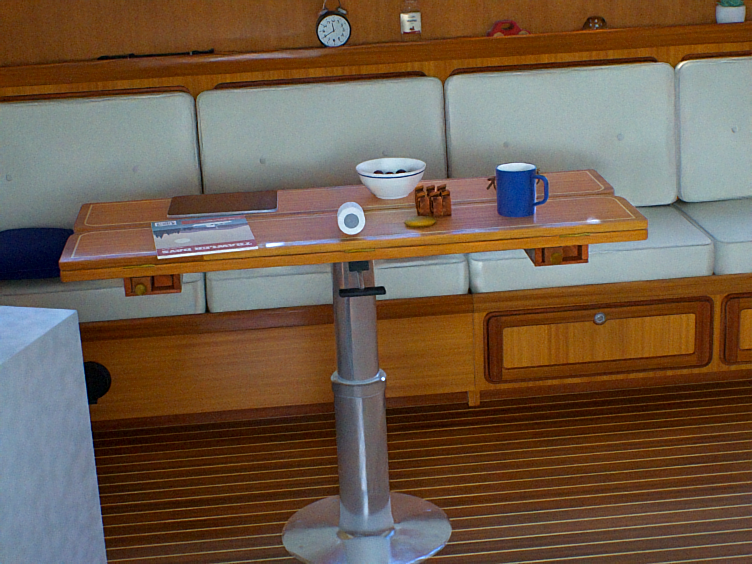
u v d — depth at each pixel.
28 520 1.905
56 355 1.960
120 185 3.856
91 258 2.658
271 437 3.630
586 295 3.674
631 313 3.699
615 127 3.958
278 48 4.014
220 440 3.627
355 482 3.032
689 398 3.747
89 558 2.083
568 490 3.271
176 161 3.862
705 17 4.106
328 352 3.662
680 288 3.694
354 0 3.993
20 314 2.004
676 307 3.706
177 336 3.608
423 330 3.669
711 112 3.973
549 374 3.730
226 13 3.969
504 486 3.305
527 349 3.707
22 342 1.892
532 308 3.673
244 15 3.976
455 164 3.937
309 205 2.954
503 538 3.068
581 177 3.075
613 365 3.740
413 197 2.977
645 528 3.081
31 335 1.917
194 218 2.879
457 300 3.644
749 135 3.994
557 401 3.768
